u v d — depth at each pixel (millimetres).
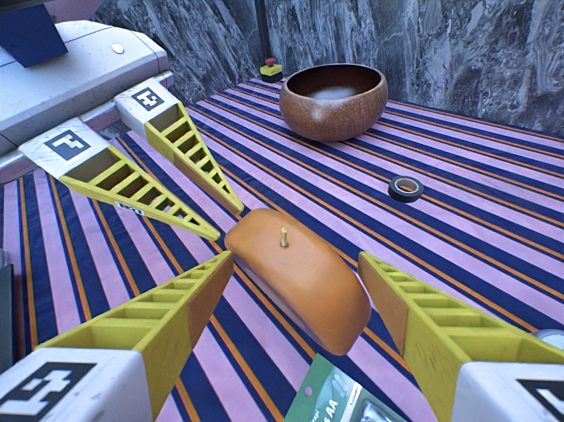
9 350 290
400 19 579
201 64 823
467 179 437
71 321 333
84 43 123
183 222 131
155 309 76
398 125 598
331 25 715
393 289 88
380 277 99
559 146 471
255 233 129
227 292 336
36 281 389
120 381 50
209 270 107
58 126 114
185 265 377
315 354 271
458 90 578
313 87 663
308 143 588
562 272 302
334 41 738
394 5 571
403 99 688
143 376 57
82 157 115
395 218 393
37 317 344
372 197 433
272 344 283
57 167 109
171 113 150
